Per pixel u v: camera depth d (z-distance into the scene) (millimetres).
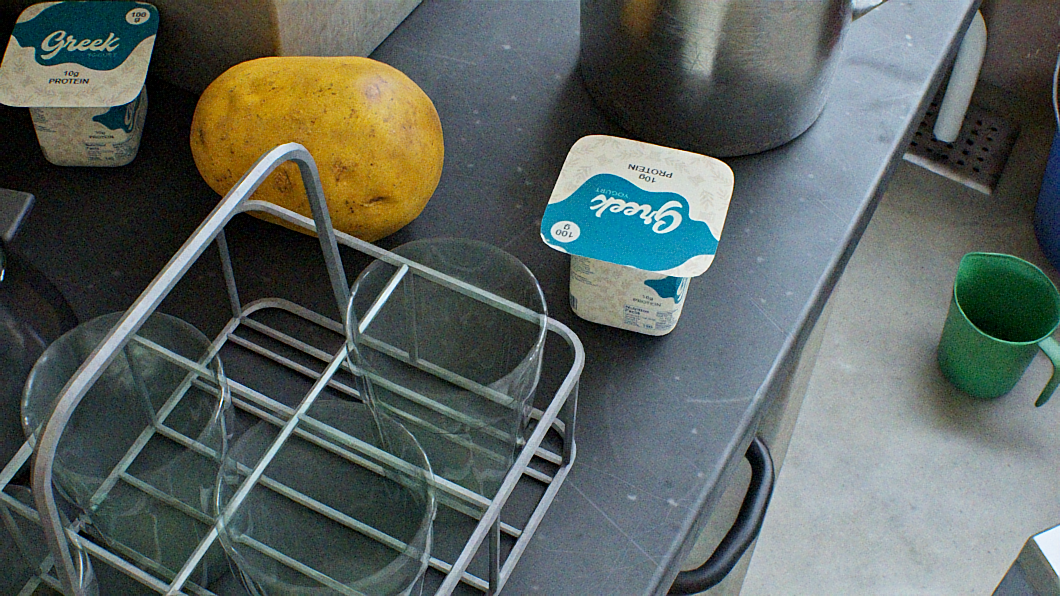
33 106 520
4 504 401
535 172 573
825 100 594
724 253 548
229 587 449
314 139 492
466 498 408
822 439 1447
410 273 467
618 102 579
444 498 470
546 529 467
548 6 642
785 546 1364
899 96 611
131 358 452
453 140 584
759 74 540
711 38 527
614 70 567
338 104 494
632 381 507
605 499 475
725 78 541
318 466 480
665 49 538
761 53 532
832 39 548
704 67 538
